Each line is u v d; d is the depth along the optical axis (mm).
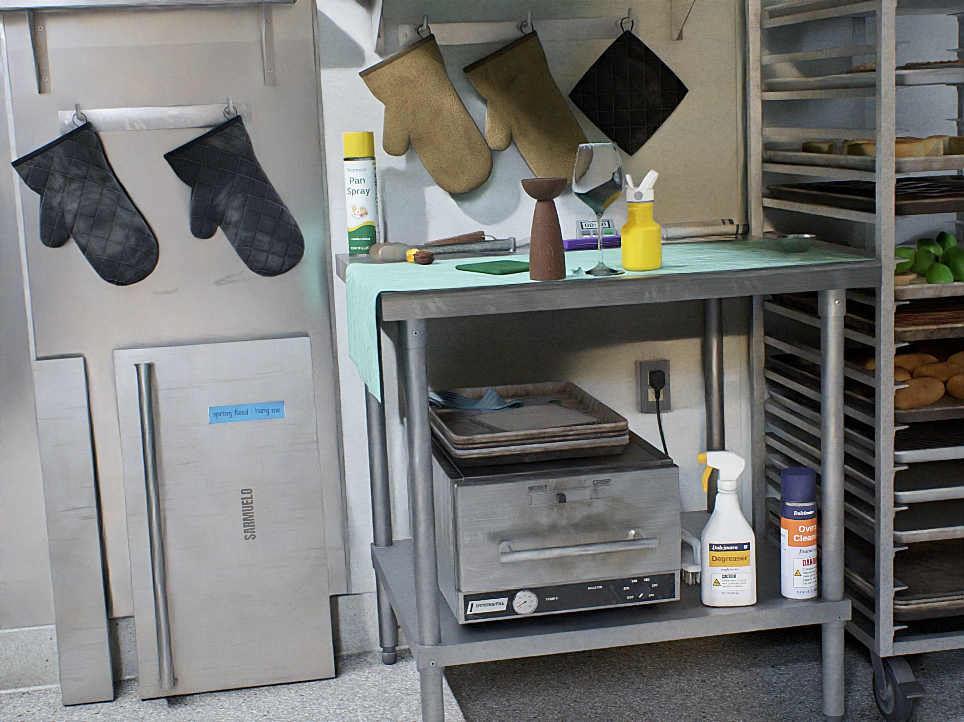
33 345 3110
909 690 2746
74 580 3103
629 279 2519
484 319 3293
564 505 2617
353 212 3068
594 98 3197
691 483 3450
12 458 3141
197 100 3098
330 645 3191
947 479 2897
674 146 3315
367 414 3169
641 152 3302
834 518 2720
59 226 3009
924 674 3080
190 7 3062
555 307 2497
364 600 3329
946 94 3420
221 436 3150
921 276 2966
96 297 3122
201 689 3141
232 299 3177
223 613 3150
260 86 3118
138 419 3119
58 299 3107
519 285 2487
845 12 2775
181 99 3091
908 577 2950
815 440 3269
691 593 2823
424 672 2613
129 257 3043
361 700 3074
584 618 2712
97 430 3166
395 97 3103
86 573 3107
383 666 3256
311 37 3123
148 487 3047
